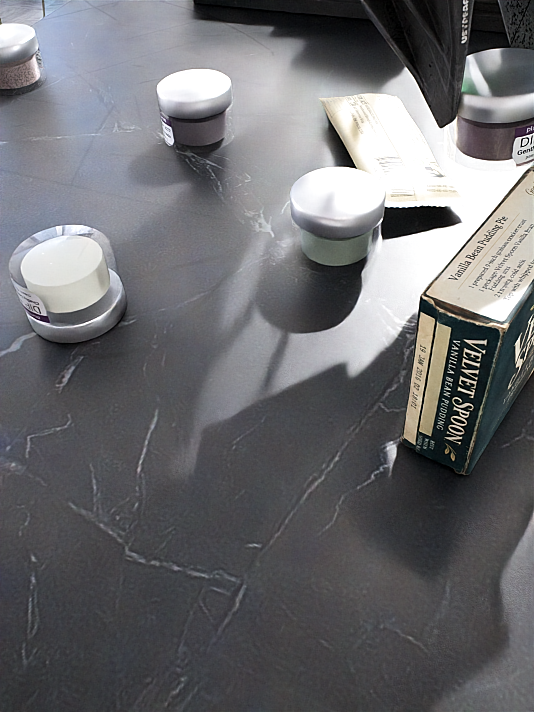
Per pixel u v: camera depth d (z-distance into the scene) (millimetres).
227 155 486
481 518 276
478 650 240
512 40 351
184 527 280
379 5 324
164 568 267
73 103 557
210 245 413
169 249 412
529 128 319
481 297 237
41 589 264
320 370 337
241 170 471
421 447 291
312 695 232
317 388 329
